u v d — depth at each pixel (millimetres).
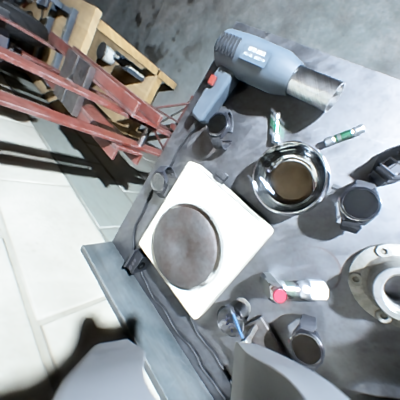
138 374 65
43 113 453
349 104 326
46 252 492
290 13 1246
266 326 367
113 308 467
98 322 435
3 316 354
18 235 486
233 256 356
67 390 56
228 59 373
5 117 873
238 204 360
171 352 451
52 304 411
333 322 324
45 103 1269
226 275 361
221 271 366
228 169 432
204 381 438
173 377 412
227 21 1472
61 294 436
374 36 1027
